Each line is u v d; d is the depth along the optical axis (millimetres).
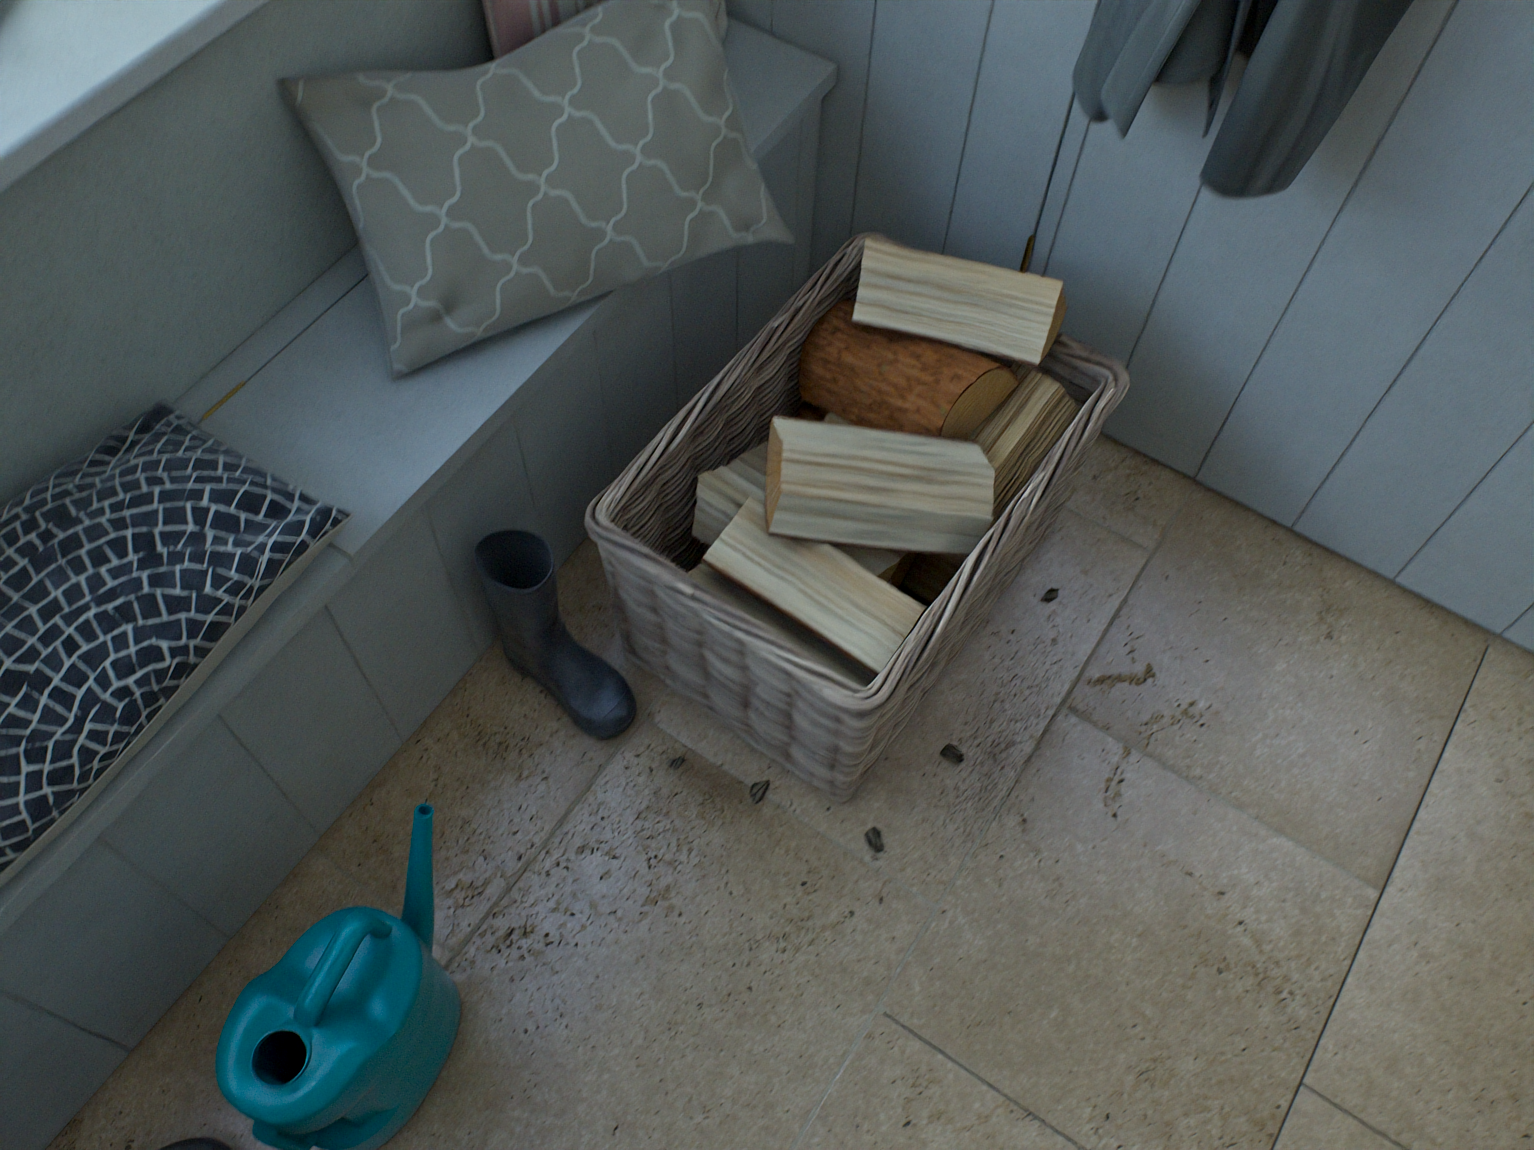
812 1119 1460
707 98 1447
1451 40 1246
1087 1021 1519
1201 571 1840
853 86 1732
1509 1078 1495
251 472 1262
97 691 1142
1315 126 1273
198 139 1262
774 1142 1446
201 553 1195
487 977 1533
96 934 1302
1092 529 1874
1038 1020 1519
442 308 1373
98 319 1269
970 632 1758
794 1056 1494
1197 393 1778
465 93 1352
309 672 1395
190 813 1336
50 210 1162
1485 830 1649
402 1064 1329
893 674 1366
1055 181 1651
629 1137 1446
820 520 1449
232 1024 1236
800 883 1598
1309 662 1768
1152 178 1562
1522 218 1334
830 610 1448
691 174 1447
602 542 1453
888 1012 1522
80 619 1157
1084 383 1637
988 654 1766
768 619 1501
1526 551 1648
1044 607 1806
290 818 1523
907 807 1651
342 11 1336
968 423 1555
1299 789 1673
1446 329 1481
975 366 1541
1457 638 1792
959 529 1485
